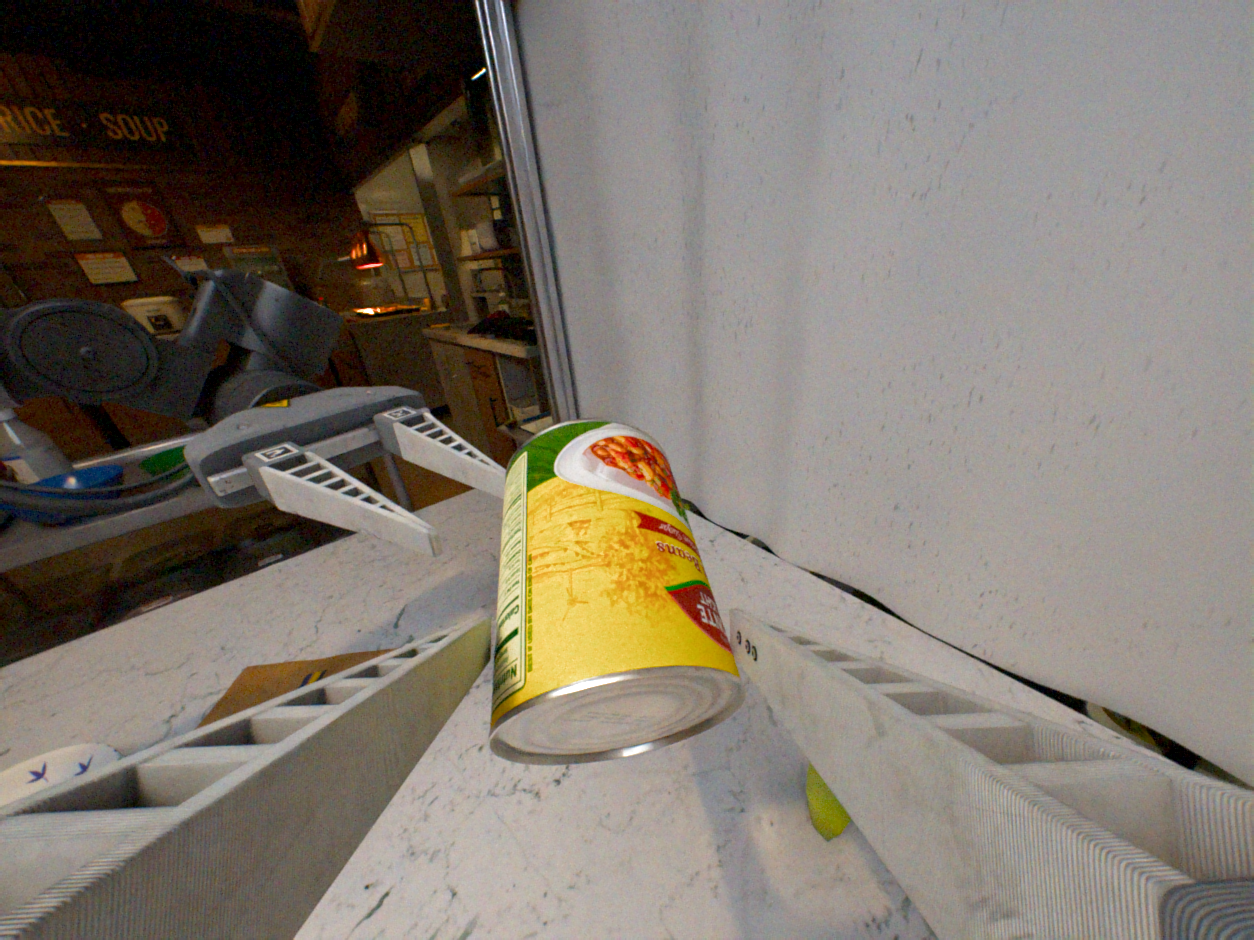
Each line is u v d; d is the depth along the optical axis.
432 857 0.318
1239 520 0.278
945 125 0.313
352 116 3.666
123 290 4.023
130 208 3.905
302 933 0.287
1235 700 0.309
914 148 0.331
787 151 0.403
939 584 0.428
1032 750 0.052
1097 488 0.316
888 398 0.413
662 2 0.451
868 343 0.407
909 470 0.421
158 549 2.295
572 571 0.120
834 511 0.502
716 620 0.127
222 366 0.293
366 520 0.189
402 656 0.087
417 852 0.322
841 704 0.067
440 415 4.014
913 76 0.316
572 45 0.561
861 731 0.062
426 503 2.500
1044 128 0.273
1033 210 0.289
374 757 0.064
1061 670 0.381
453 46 2.012
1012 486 0.353
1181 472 0.285
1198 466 0.279
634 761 0.366
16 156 3.451
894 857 0.055
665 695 0.120
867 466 0.454
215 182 4.200
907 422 0.408
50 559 2.297
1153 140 0.243
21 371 0.218
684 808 0.332
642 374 0.687
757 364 0.516
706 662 0.109
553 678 0.102
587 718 0.122
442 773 0.371
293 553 1.216
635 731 0.141
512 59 0.626
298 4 1.852
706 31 0.416
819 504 0.511
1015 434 0.339
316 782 0.052
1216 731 0.323
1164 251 0.255
